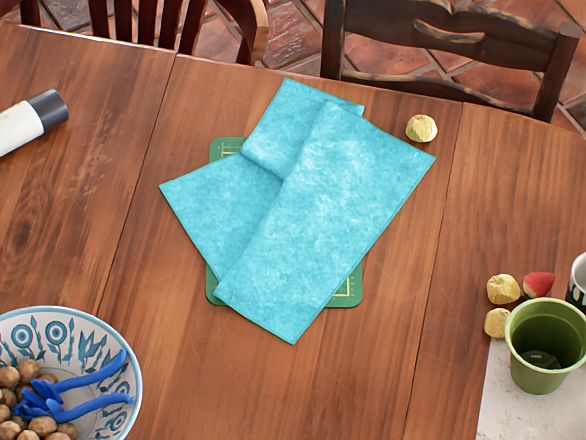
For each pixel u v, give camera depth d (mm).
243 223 2533
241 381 2393
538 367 2418
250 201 2555
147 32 2949
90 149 2601
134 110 2646
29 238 2508
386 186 2585
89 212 2538
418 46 2710
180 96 2665
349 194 2568
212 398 2377
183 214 2541
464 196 2583
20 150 2595
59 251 2498
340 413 2373
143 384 2384
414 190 2586
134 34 3706
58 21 3716
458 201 2578
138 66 2694
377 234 2535
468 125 2658
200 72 2692
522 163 2622
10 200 2544
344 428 2360
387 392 2394
